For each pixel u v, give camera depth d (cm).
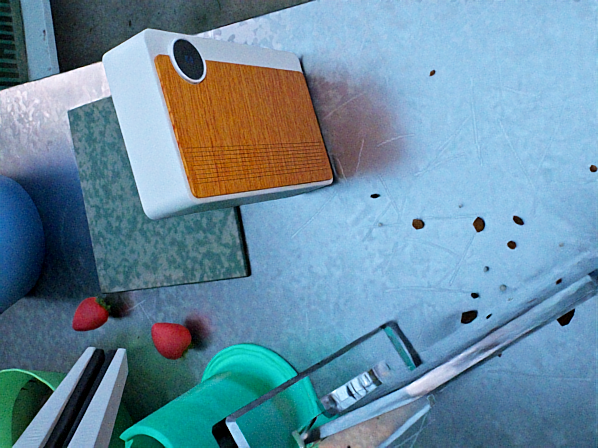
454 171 35.4
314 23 38.8
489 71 33.9
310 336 41.4
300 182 35.8
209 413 37.8
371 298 38.9
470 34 34.2
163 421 36.4
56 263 53.5
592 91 31.5
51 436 13.2
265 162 33.6
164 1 159.2
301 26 39.3
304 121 37.8
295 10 39.4
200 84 31.0
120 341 50.6
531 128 33.1
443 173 35.8
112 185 48.6
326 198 39.7
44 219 53.6
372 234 38.4
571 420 33.7
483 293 35.4
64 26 178.3
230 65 33.4
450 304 36.4
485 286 35.3
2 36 159.6
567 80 32.0
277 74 36.8
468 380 36.3
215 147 30.7
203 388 40.1
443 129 35.5
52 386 46.2
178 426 36.2
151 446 39.3
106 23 170.1
